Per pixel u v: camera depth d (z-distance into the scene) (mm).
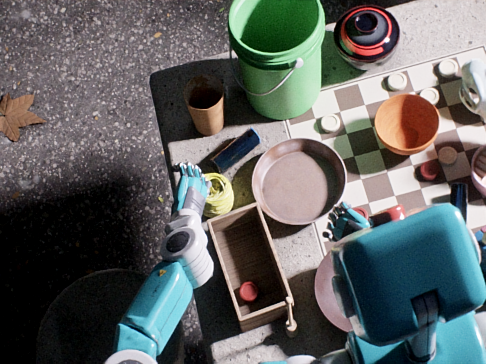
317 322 2056
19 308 2994
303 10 2233
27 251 3078
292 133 2265
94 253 3052
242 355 2040
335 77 2322
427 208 1342
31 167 3213
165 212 3091
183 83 2357
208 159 2257
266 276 2108
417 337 1372
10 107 3317
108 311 2457
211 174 2185
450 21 2360
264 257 2128
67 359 2411
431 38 2344
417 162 2200
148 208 3103
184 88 2230
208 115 2218
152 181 3145
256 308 2077
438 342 1439
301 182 2200
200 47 3361
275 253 2083
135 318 1510
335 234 1878
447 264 1323
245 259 2130
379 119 2212
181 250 1569
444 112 2250
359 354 1446
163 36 3397
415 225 1324
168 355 2390
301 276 2106
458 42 2332
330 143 2243
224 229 2165
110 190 3146
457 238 1327
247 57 2139
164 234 3057
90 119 3274
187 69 2374
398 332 1318
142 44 3390
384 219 1358
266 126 2281
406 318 1317
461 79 2285
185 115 2316
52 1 3512
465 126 2229
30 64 3398
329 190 2183
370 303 1316
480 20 2353
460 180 2170
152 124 3241
